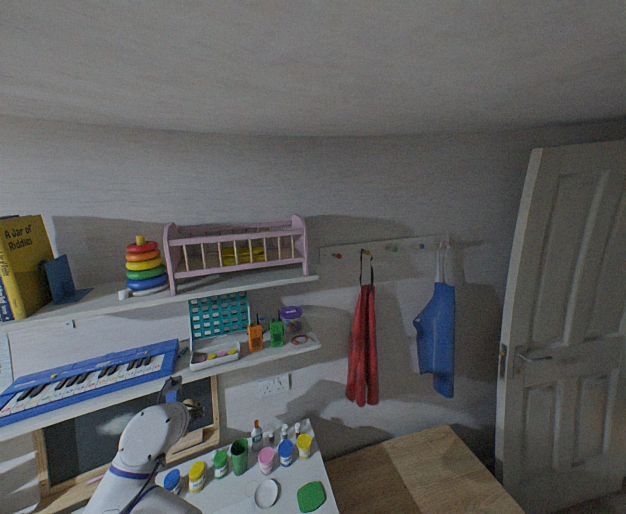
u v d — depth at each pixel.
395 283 1.492
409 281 1.516
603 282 1.608
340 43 0.354
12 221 0.843
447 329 1.480
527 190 1.328
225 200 1.136
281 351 1.111
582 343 1.659
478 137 1.430
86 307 0.893
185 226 1.114
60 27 0.347
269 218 1.206
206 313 1.142
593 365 1.724
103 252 1.058
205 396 1.295
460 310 1.668
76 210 1.010
